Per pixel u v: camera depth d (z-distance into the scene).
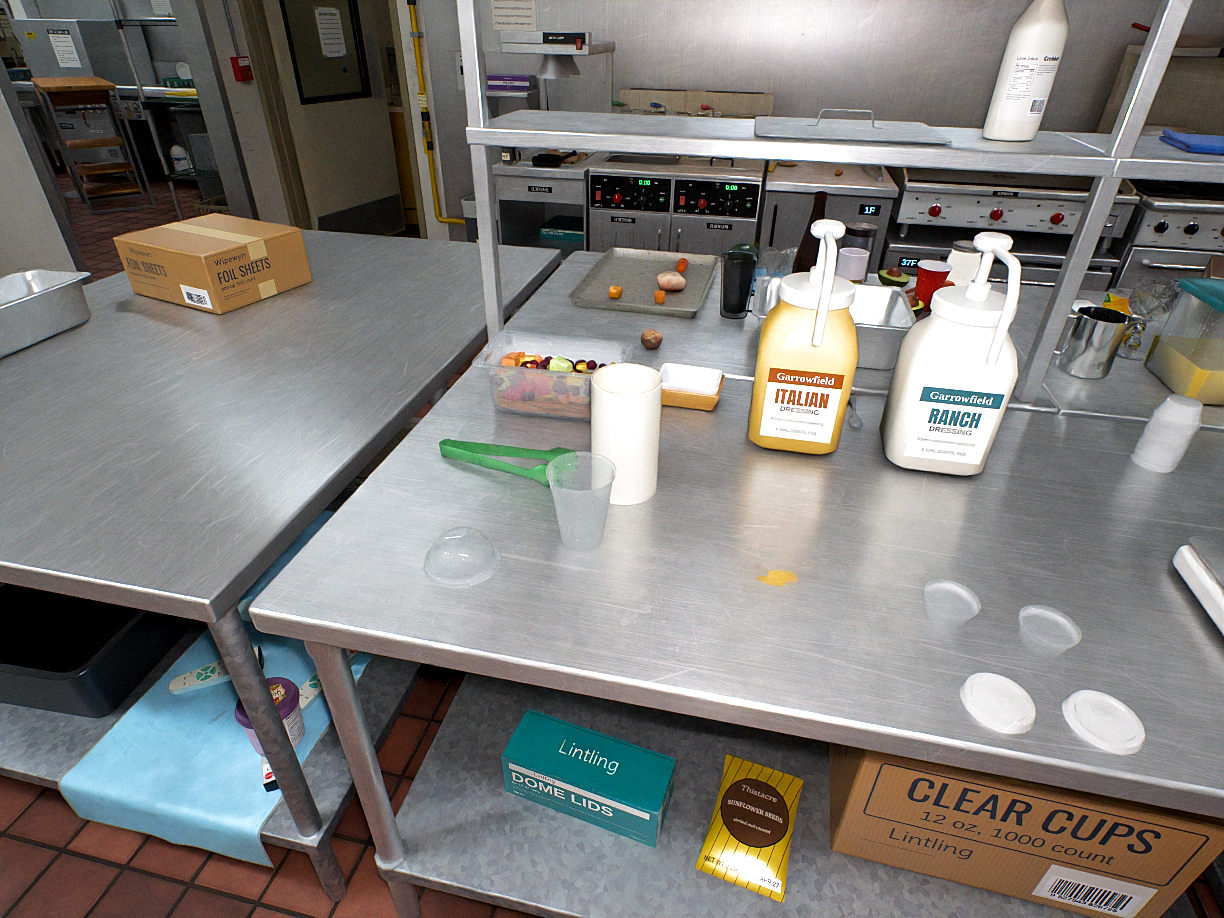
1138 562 0.898
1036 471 1.079
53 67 6.401
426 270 1.889
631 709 1.440
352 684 0.940
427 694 1.772
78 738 1.375
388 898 1.361
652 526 0.948
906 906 1.126
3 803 1.513
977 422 0.995
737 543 0.919
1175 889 1.031
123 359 1.378
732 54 3.555
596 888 1.142
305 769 1.326
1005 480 1.056
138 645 1.466
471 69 1.177
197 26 3.728
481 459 1.048
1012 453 1.123
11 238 2.914
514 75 3.747
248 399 1.243
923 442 1.030
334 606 0.811
